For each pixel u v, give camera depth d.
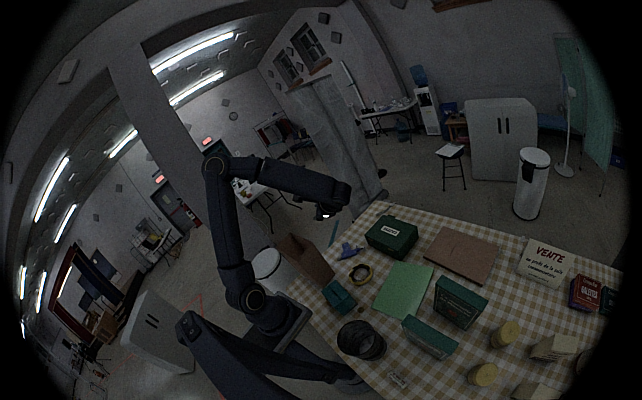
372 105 3.962
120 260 4.470
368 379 0.369
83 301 1.906
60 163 1.105
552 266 0.193
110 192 4.026
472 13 0.886
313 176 0.416
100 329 1.876
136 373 1.128
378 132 4.357
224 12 1.253
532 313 0.197
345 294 0.591
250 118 6.584
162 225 5.493
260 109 6.700
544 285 0.214
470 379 0.187
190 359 1.283
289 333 0.405
